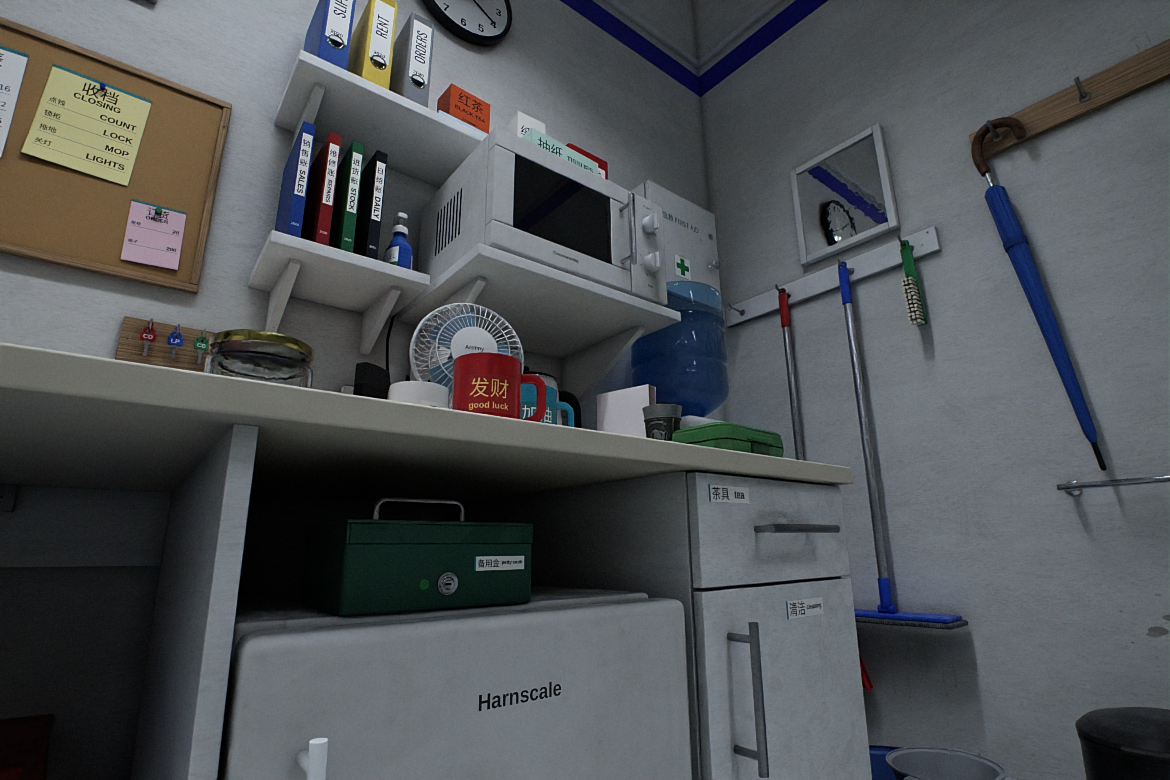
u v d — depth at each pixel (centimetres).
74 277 95.1
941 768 111.2
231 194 113.6
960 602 135.4
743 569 75.8
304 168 104.2
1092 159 127.2
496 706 50.5
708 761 65.7
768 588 78.3
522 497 104.4
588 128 185.4
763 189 200.4
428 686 47.2
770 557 79.9
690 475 74.4
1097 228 124.8
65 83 98.5
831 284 172.8
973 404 139.6
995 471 133.8
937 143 155.3
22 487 84.5
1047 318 125.1
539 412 70.0
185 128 109.7
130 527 91.8
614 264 123.8
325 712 42.1
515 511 105.6
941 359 146.9
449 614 56.1
